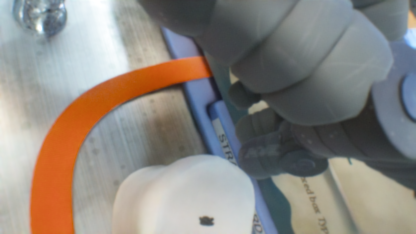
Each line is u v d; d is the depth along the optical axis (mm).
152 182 122
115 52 210
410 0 1476
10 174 139
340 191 141
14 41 168
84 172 161
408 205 113
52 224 137
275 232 195
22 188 139
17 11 173
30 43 174
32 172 145
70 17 199
